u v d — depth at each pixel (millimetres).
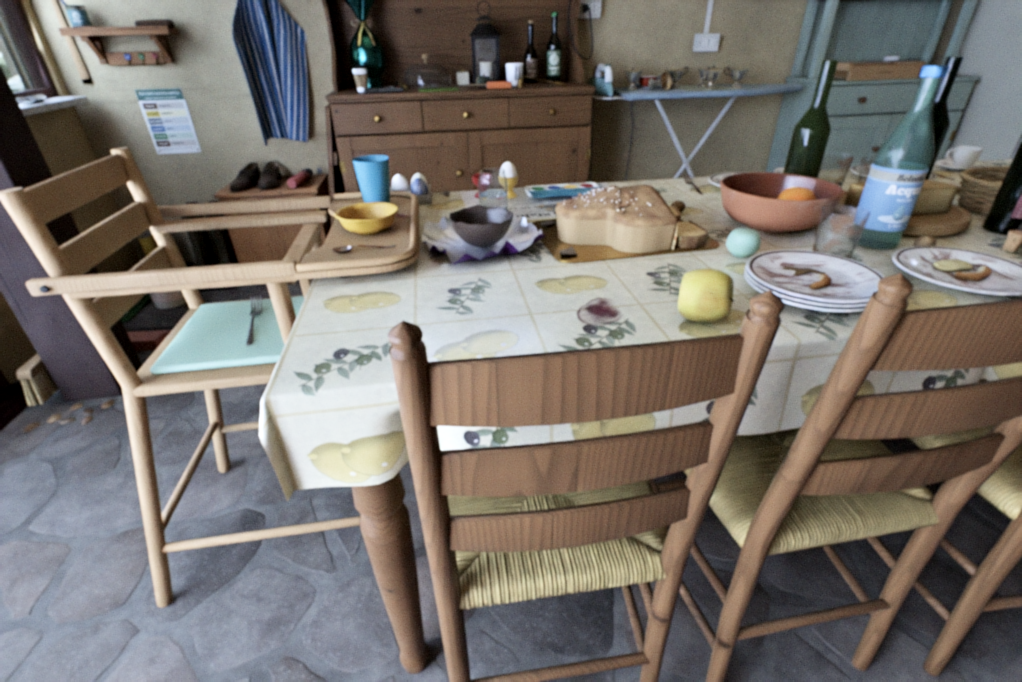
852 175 1441
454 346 686
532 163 2521
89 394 1856
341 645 1098
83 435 1698
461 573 744
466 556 761
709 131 2819
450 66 2622
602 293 817
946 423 619
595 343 686
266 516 1400
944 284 787
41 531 1367
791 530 792
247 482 1508
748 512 822
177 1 2327
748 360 496
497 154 2473
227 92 2535
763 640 1093
